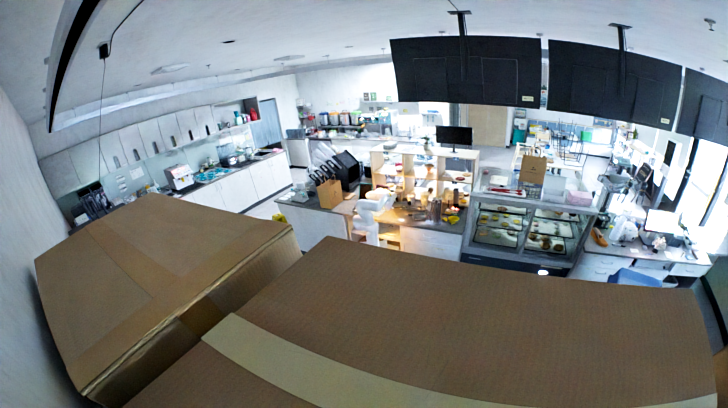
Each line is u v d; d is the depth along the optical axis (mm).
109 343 168
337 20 1519
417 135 5524
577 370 140
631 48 1317
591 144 6246
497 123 7062
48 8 197
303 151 6211
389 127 5577
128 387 145
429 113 5086
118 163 2784
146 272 292
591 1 684
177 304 242
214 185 3878
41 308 219
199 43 1448
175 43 1249
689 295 159
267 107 5606
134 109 3047
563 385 131
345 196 2953
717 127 822
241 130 5080
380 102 5564
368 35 2240
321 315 239
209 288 273
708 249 1288
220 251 342
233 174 4174
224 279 293
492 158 6472
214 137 4558
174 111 3698
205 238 375
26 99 777
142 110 3176
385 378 169
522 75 1424
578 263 1848
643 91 1054
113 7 440
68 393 96
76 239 370
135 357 169
